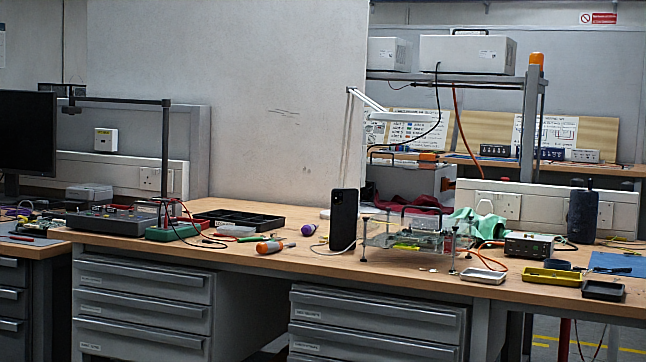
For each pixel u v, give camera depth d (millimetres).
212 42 2922
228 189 2950
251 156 2901
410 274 1794
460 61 2664
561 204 2441
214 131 2951
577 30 5135
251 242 2095
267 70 2847
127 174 2956
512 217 2493
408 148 5044
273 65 2836
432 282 1746
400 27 5581
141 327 2084
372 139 5588
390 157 4953
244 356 2206
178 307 2012
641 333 4198
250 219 2336
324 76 2765
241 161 2919
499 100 5366
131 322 2118
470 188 2545
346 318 1865
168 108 2735
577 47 5146
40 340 2255
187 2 2948
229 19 2887
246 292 2184
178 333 2047
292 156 2838
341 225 2027
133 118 2988
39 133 2897
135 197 3015
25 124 2919
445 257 2009
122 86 3091
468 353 1850
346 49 2725
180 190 2874
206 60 2938
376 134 5591
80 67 8279
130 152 3006
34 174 2923
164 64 3009
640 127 5040
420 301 1815
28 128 2915
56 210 2857
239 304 2150
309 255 1957
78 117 3085
